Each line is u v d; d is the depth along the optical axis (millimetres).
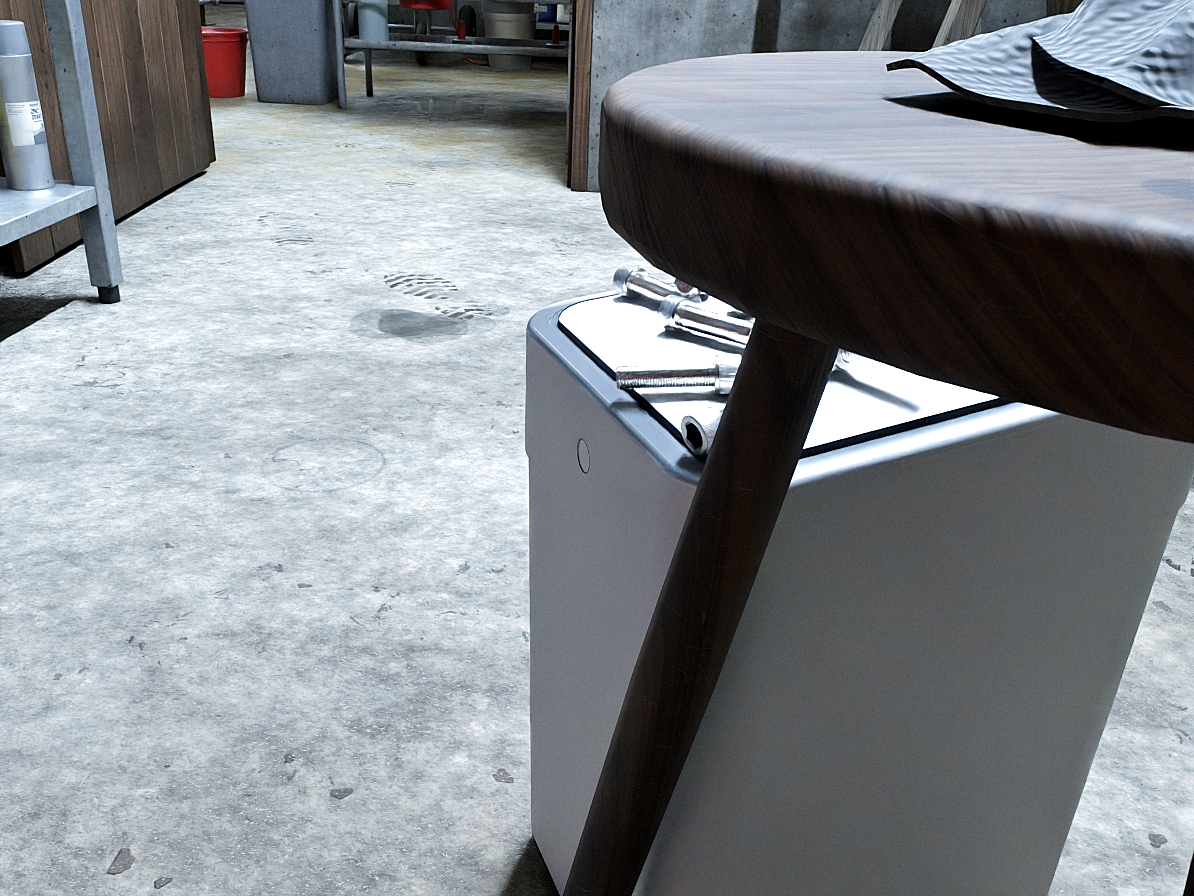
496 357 1631
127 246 2121
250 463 1273
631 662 500
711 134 190
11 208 1550
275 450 1308
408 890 710
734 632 403
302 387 1493
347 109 3925
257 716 862
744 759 473
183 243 2157
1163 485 497
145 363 1553
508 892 712
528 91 4611
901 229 154
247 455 1292
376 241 2229
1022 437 448
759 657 448
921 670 492
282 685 899
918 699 500
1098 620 527
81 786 785
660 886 519
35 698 872
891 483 431
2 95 1594
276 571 1059
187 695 882
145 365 1546
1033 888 618
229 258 2071
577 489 533
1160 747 870
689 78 266
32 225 1540
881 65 319
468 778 807
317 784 795
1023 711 537
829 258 166
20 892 697
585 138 2698
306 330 1710
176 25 2540
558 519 575
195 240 2182
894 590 459
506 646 961
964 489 449
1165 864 756
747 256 179
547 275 2047
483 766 820
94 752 817
